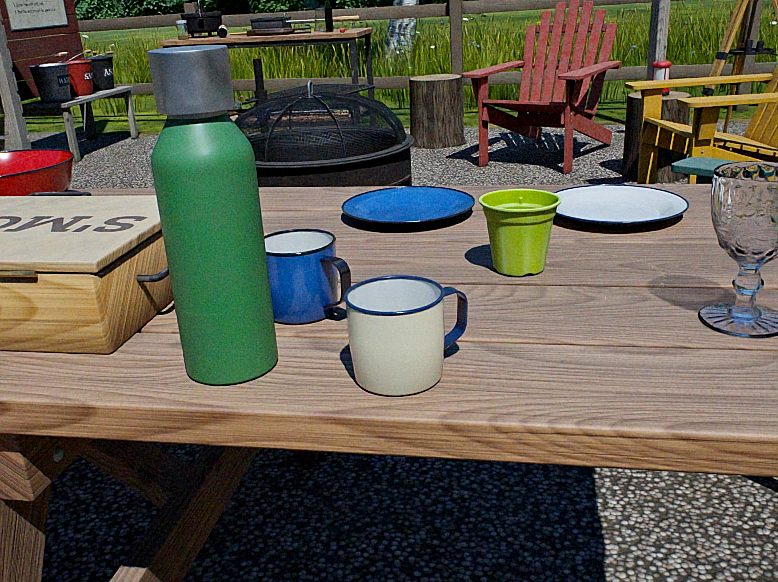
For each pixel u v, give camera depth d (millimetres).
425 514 1669
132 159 5576
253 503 1737
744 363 670
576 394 635
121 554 1600
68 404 670
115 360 741
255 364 683
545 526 1612
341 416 625
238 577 1519
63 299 737
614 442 589
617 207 1129
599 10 4807
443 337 655
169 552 1033
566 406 619
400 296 697
